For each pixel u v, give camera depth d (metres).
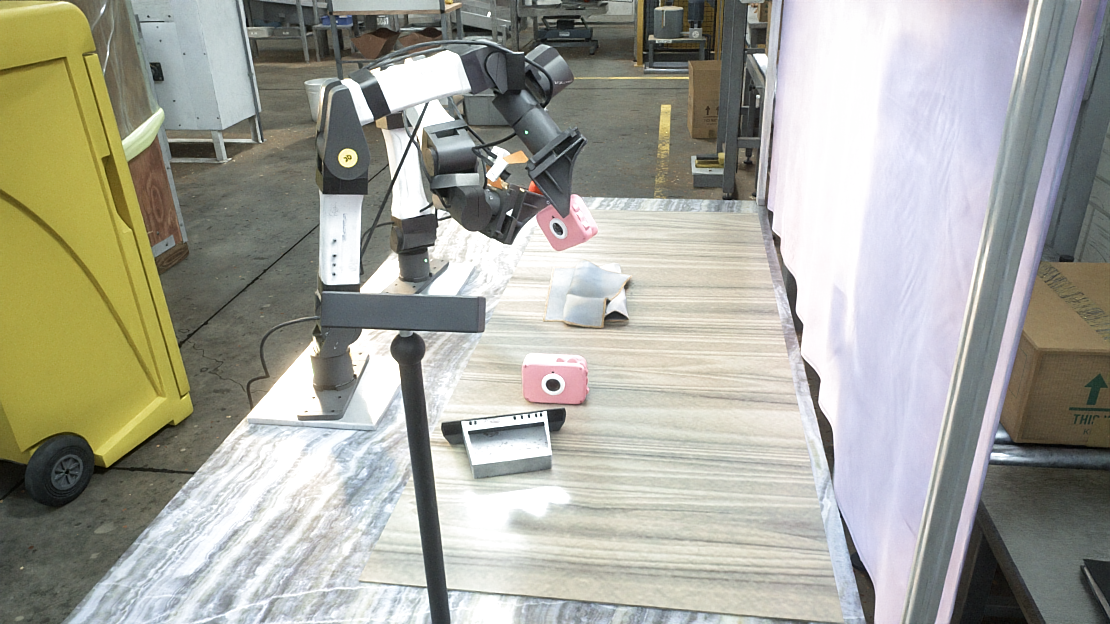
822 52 1.382
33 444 2.248
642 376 1.338
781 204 1.885
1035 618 1.103
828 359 1.207
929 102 0.772
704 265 1.754
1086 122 2.175
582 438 1.183
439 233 1.984
